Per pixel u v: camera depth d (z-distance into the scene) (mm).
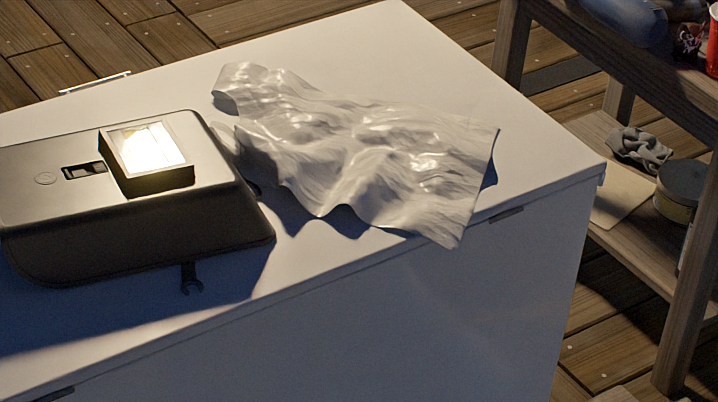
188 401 1963
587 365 2765
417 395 2282
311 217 2074
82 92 2260
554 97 3453
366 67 2381
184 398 1954
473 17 3700
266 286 1954
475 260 2176
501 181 2176
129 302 1908
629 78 2547
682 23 2533
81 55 3422
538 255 2268
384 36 2458
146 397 1908
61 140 2009
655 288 2721
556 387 2713
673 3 2497
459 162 2164
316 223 2064
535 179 2187
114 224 1905
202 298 1926
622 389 2622
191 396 1961
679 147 3338
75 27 3510
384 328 2134
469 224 2116
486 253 2183
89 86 2313
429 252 2098
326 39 2435
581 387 2735
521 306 2318
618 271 2984
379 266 2047
